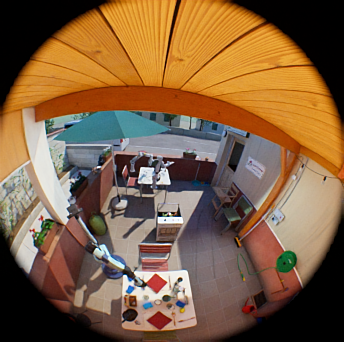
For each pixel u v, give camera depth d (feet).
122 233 6.784
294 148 3.088
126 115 5.346
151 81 1.611
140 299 2.115
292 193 3.592
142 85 1.922
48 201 2.652
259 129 2.622
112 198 9.621
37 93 0.744
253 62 0.423
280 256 2.760
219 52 0.496
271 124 2.537
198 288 3.923
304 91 0.306
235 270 4.709
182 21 0.231
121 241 6.215
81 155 11.799
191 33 0.333
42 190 2.378
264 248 4.479
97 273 3.781
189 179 14.125
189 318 1.488
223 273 4.665
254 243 5.486
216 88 1.432
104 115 4.649
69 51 0.295
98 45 0.382
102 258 2.134
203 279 4.442
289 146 3.011
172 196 11.223
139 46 0.516
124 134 3.677
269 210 4.948
